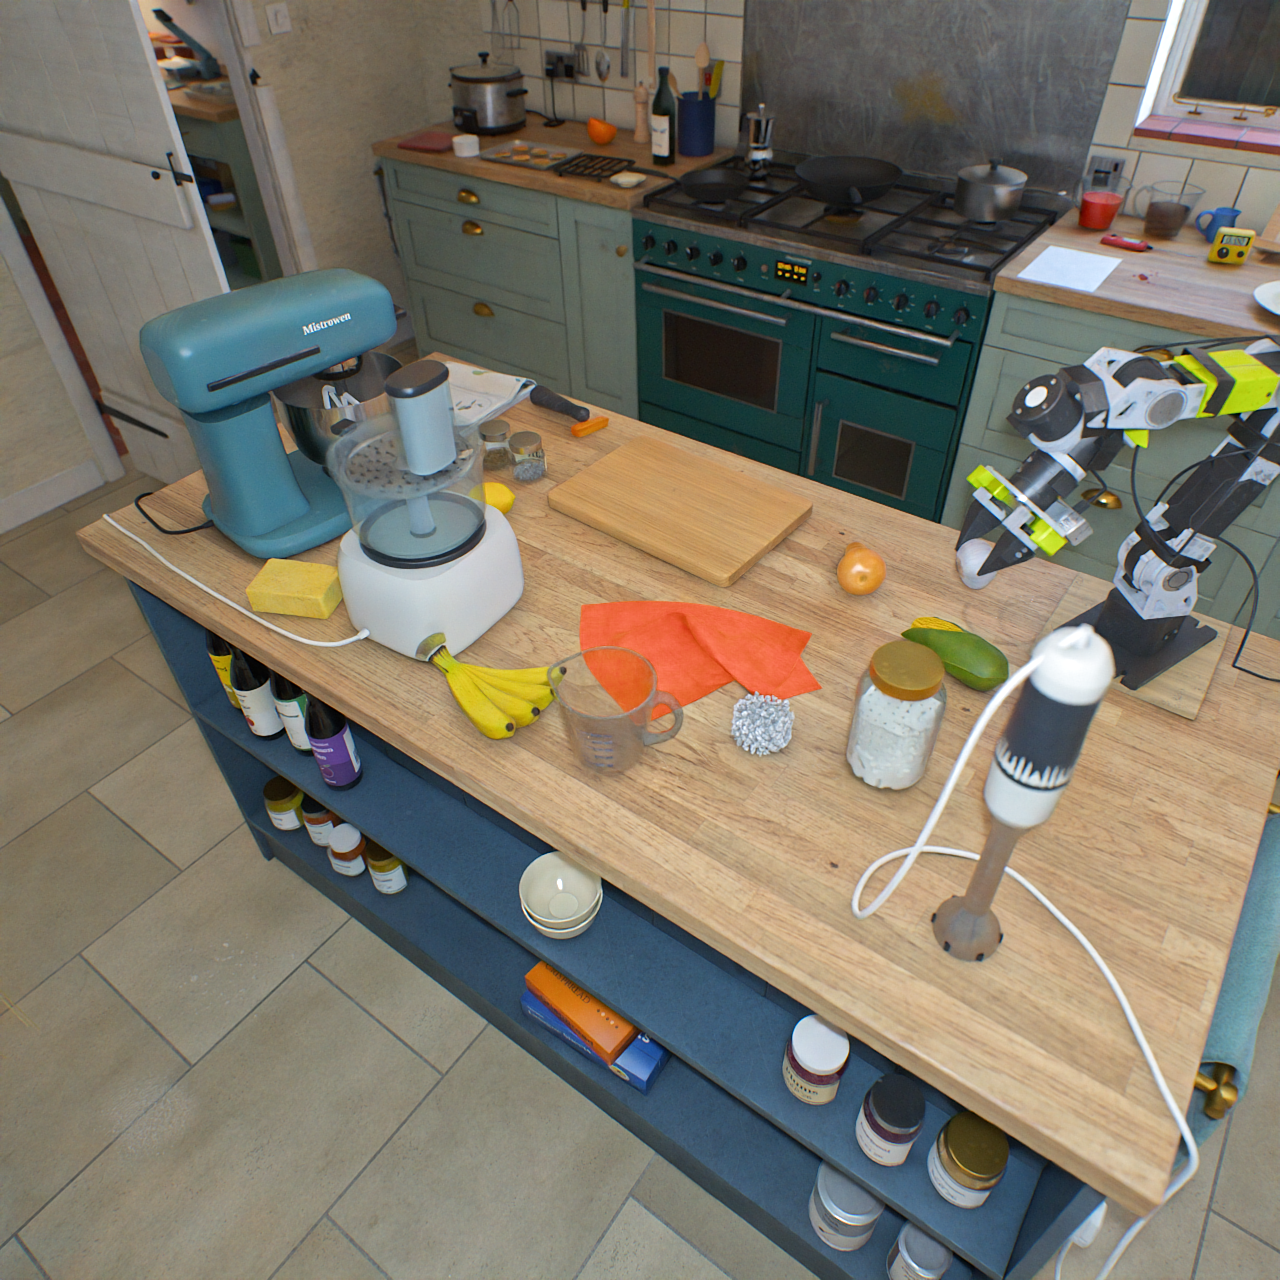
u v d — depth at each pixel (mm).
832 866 983
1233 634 1247
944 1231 1083
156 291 2572
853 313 2538
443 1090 1696
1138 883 961
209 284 2406
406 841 1508
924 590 1328
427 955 1728
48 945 1928
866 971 893
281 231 3509
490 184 3034
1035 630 1259
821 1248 1363
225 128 3696
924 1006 866
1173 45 2405
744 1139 1477
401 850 1495
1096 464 996
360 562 1174
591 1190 1569
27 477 3067
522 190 2969
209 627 1338
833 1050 1139
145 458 3237
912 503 2733
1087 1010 861
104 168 2337
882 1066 1212
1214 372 953
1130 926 925
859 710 1026
